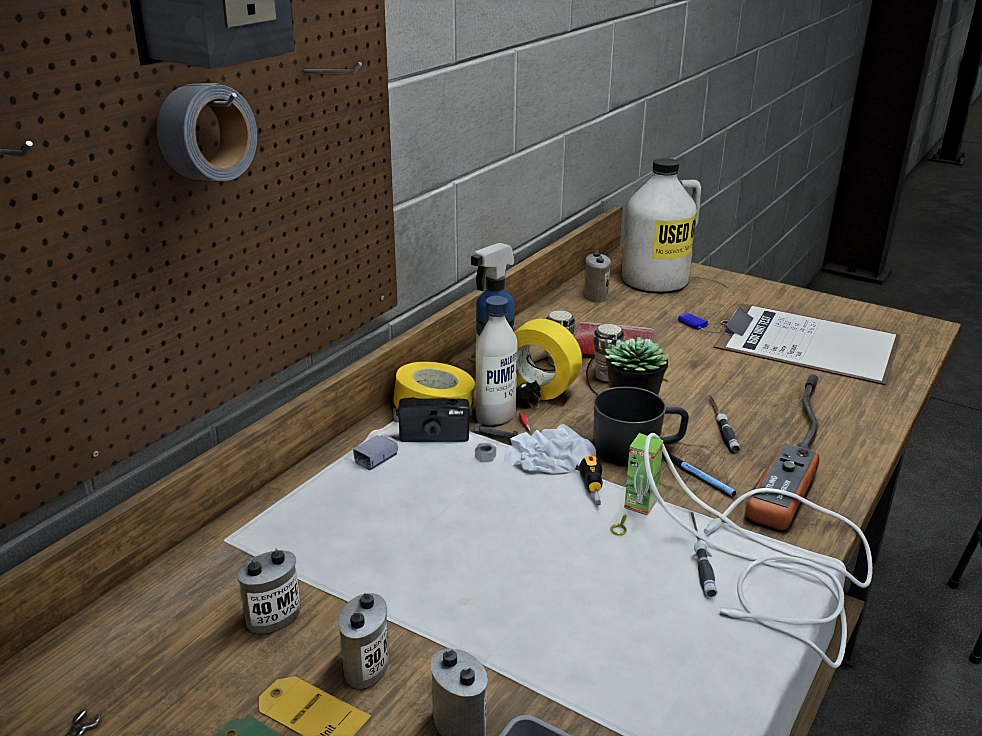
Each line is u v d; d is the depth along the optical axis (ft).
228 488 4.523
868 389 5.665
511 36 5.776
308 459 4.954
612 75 7.055
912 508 9.547
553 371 5.816
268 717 3.488
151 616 3.937
